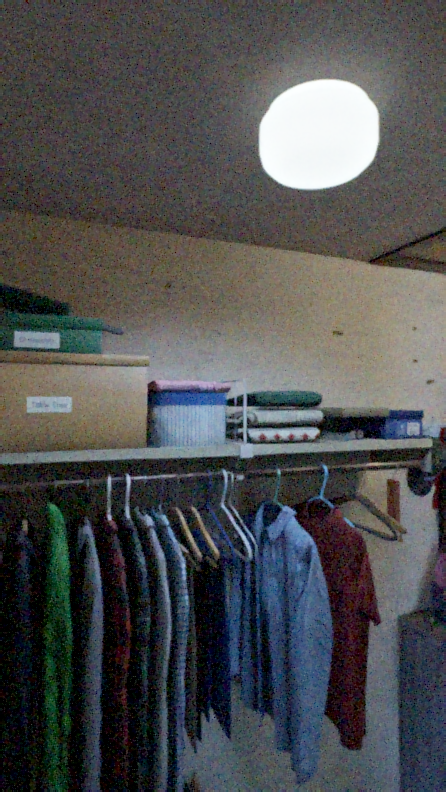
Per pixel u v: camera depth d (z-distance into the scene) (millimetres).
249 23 759
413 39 792
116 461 1613
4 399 1197
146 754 1232
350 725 1354
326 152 922
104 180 1294
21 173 1256
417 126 1040
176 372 1698
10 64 853
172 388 1404
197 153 1153
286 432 1493
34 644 1507
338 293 1964
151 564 1224
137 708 1103
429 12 738
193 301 1727
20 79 892
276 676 1434
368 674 1985
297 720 1308
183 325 1711
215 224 1610
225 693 1300
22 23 761
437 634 1864
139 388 1331
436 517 2139
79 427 1266
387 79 889
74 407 1262
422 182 1302
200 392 1474
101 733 1332
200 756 1705
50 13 741
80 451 1244
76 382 1265
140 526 1314
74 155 1164
